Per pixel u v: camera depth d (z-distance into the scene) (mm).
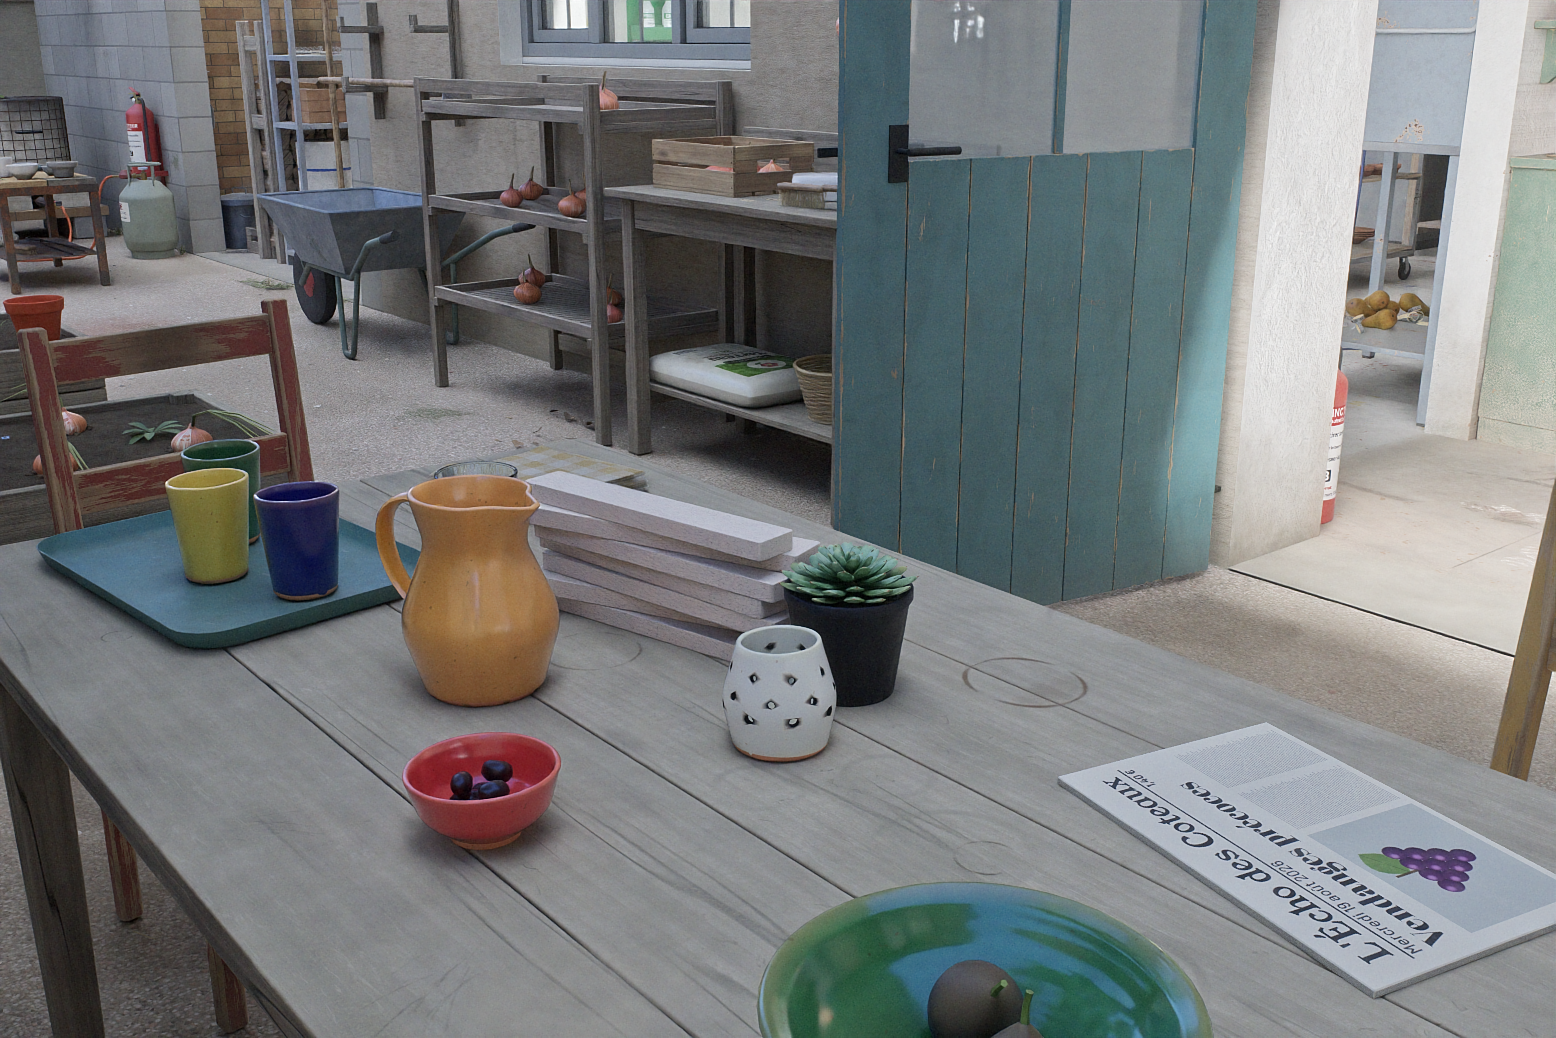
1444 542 3948
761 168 4558
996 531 3353
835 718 1203
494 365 6114
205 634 1318
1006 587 3410
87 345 2092
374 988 861
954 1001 763
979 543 3338
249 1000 2084
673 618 1358
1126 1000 785
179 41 8911
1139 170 3282
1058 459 3386
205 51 9349
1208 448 3605
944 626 1389
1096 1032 782
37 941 1680
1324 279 3734
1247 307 3577
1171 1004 757
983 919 842
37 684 1266
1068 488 3425
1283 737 1155
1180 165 3335
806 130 4671
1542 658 1589
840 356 3039
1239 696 1241
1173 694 1245
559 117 4716
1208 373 3541
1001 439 3291
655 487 1818
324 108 8413
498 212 5125
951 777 1108
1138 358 3423
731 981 867
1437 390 4985
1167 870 982
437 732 1178
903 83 2941
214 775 1110
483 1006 845
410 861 994
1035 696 1241
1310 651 3262
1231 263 3485
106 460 3220
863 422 3104
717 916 931
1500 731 1630
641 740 1164
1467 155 4762
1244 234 3546
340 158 7261
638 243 4602
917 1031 800
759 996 757
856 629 1190
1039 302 3244
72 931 1669
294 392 2306
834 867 986
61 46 10550
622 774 1111
